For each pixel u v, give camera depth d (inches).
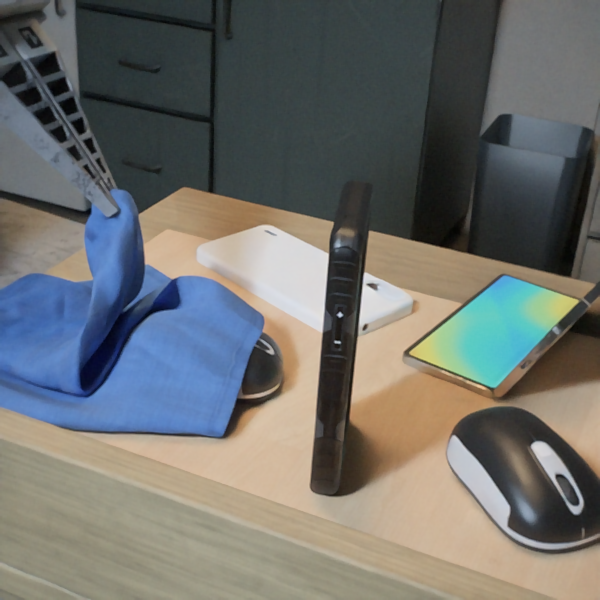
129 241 22.44
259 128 104.53
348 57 97.04
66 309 24.85
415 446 21.63
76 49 111.75
